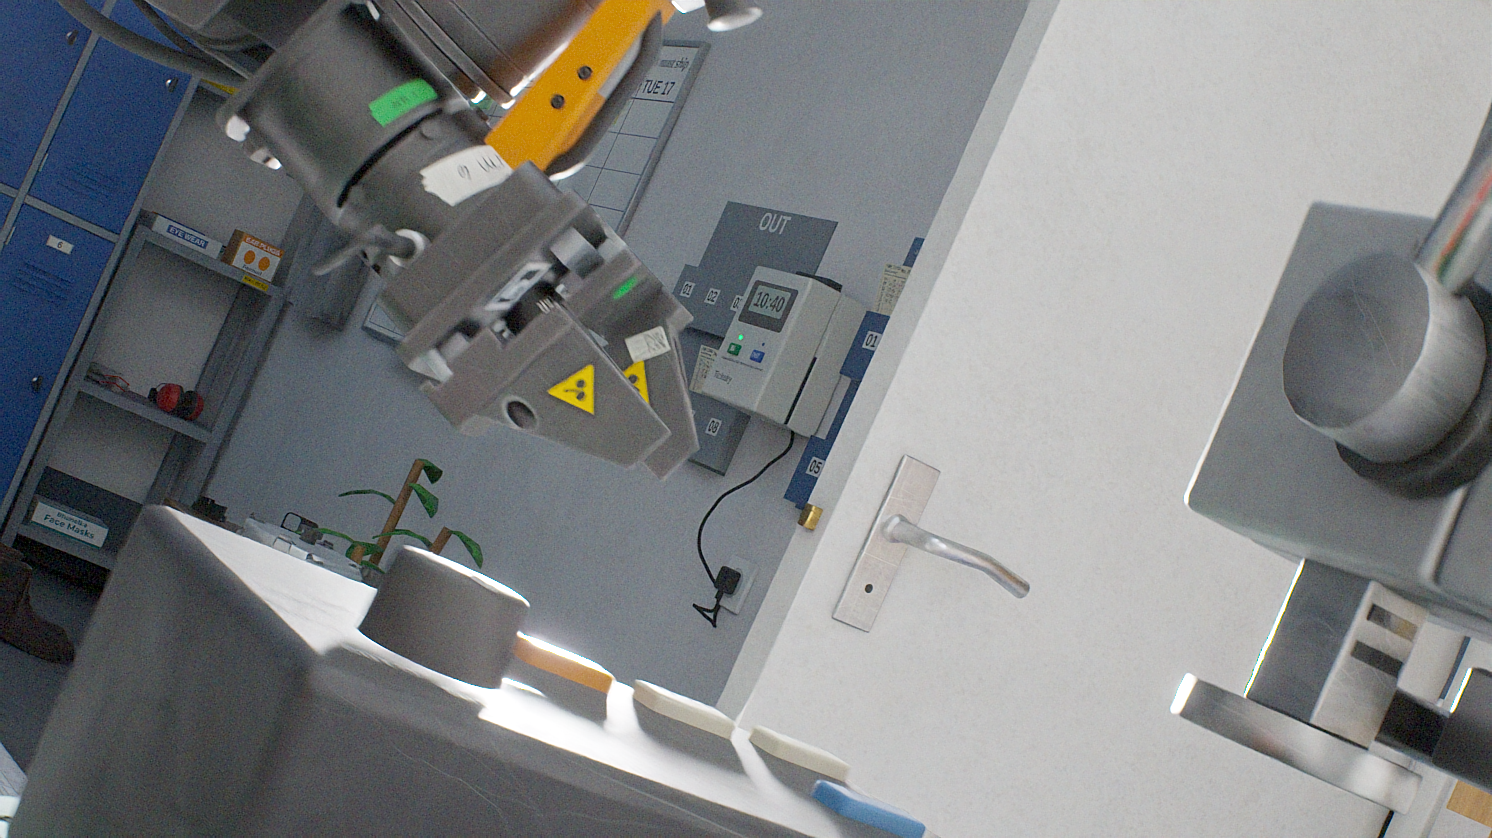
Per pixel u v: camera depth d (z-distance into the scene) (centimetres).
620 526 397.7
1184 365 200.6
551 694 43.7
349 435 527.2
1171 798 211.5
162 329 622.3
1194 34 193.4
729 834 38.5
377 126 67.0
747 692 183.8
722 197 414.5
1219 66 195.7
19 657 484.3
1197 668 209.6
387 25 69.1
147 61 562.5
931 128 362.4
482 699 38.7
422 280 65.1
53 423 578.2
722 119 427.2
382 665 37.4
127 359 619.2
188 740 37.9
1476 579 43.0
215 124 618.9
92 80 557.0
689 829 38.1
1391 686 49.6
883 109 377.7
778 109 409.6
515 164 67.9
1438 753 50.3
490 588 39.0
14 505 577.5
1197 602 207.7
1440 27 209.7
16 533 578.6
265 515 555.2
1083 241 191.5
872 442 184.3
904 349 184.4
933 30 374.0
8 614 489.8
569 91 67.5
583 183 467.0
